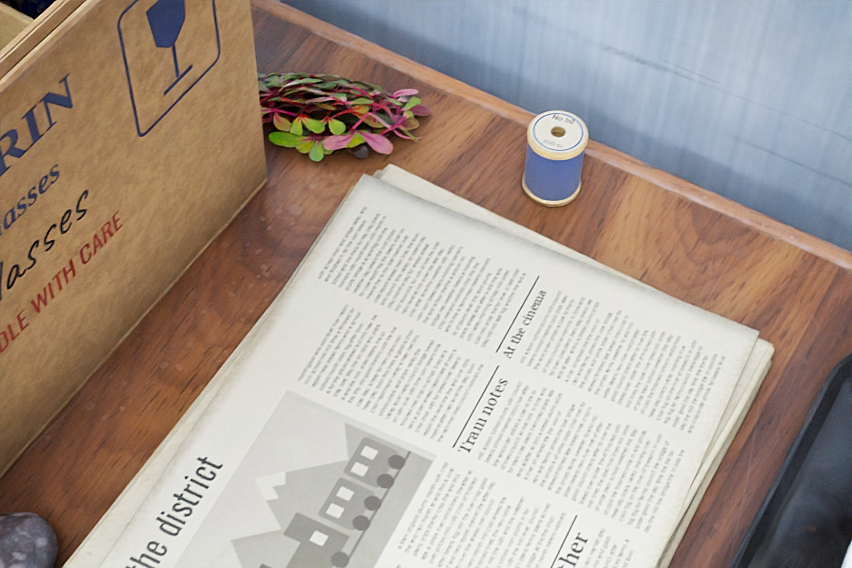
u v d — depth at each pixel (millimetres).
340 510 660
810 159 786
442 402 692
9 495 685
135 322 732
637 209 783
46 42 468
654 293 728
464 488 667
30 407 682
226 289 750
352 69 834
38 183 608
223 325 738
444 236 745
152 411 711
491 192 788
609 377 701
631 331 715
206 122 704
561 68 832
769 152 797
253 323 739
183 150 697
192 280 753
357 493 665
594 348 710
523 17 819
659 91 807
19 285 630
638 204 785
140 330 736
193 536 652
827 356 735
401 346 708
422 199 757
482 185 790
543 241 746
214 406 688
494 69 861
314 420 685
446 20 852
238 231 770
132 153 660
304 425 684
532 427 685
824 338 740
